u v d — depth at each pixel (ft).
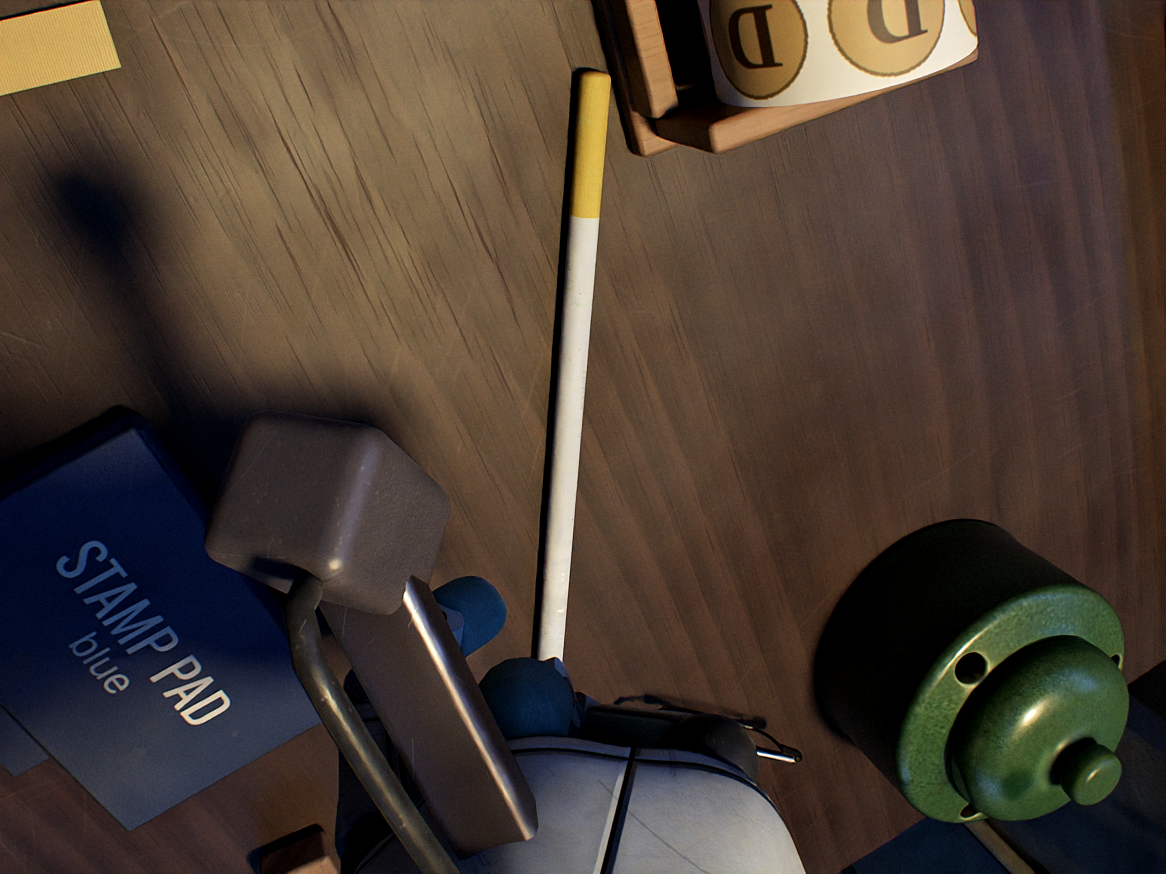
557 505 0.970
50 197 0.735
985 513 1.231
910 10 0.678
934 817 1.138
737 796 0.459
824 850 1.369
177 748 0.885
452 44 0.801
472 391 0.921
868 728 1.130
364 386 0.882
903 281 1.052
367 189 0.820
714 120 0.768
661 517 1.051
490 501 0.970
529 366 0.932
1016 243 1.090
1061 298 1.145
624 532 1.041
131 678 0.844
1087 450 1.259
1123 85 1.065
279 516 0.335
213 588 0.841
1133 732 1.843
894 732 1.080
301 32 0.757
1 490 0.765
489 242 0.874
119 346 0.793
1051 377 1.187
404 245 0.848
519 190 0.867
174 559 0.819
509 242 0.881
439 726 0.396
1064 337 1.170
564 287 0.900
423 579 0.391
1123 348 1.215
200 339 0.815
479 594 0.768
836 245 1.005
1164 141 1.116
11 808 0.905
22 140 0.714
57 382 0.786
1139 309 1.201
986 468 1.202
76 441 0.791
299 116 0.780
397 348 0.880
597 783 0.446
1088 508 1.303
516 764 0.426
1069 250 1.123
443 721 0.395
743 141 0.775
